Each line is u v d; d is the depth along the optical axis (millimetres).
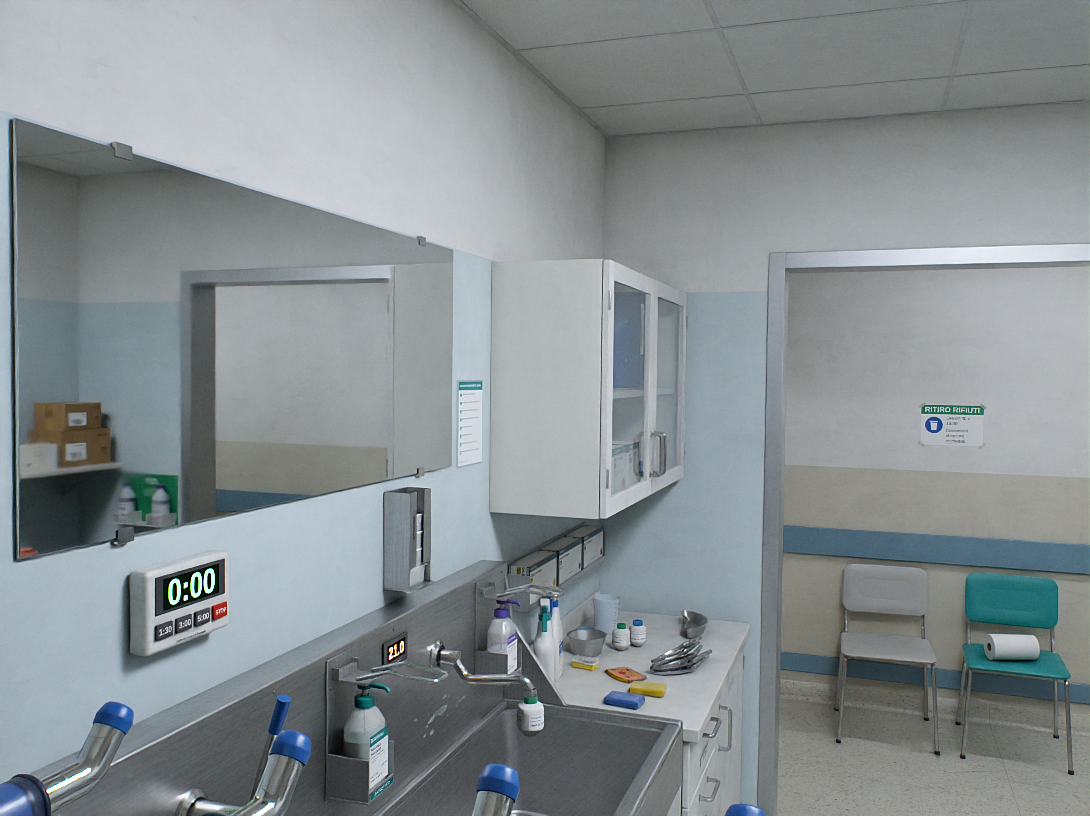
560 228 3077
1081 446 4700
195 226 1411
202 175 1423
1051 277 4720
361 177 1879
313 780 1630
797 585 5185
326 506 1786
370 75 1903
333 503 1809
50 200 1162
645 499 3553
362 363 1884
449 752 2133
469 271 2392
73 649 1223
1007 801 3980
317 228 1721
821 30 2430
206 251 1436
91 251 1225
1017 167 3096
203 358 1435
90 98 1227
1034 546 4765
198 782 1347
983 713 4887
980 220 3138
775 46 2553
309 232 1696
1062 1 2225
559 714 2421
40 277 1151
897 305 4966
